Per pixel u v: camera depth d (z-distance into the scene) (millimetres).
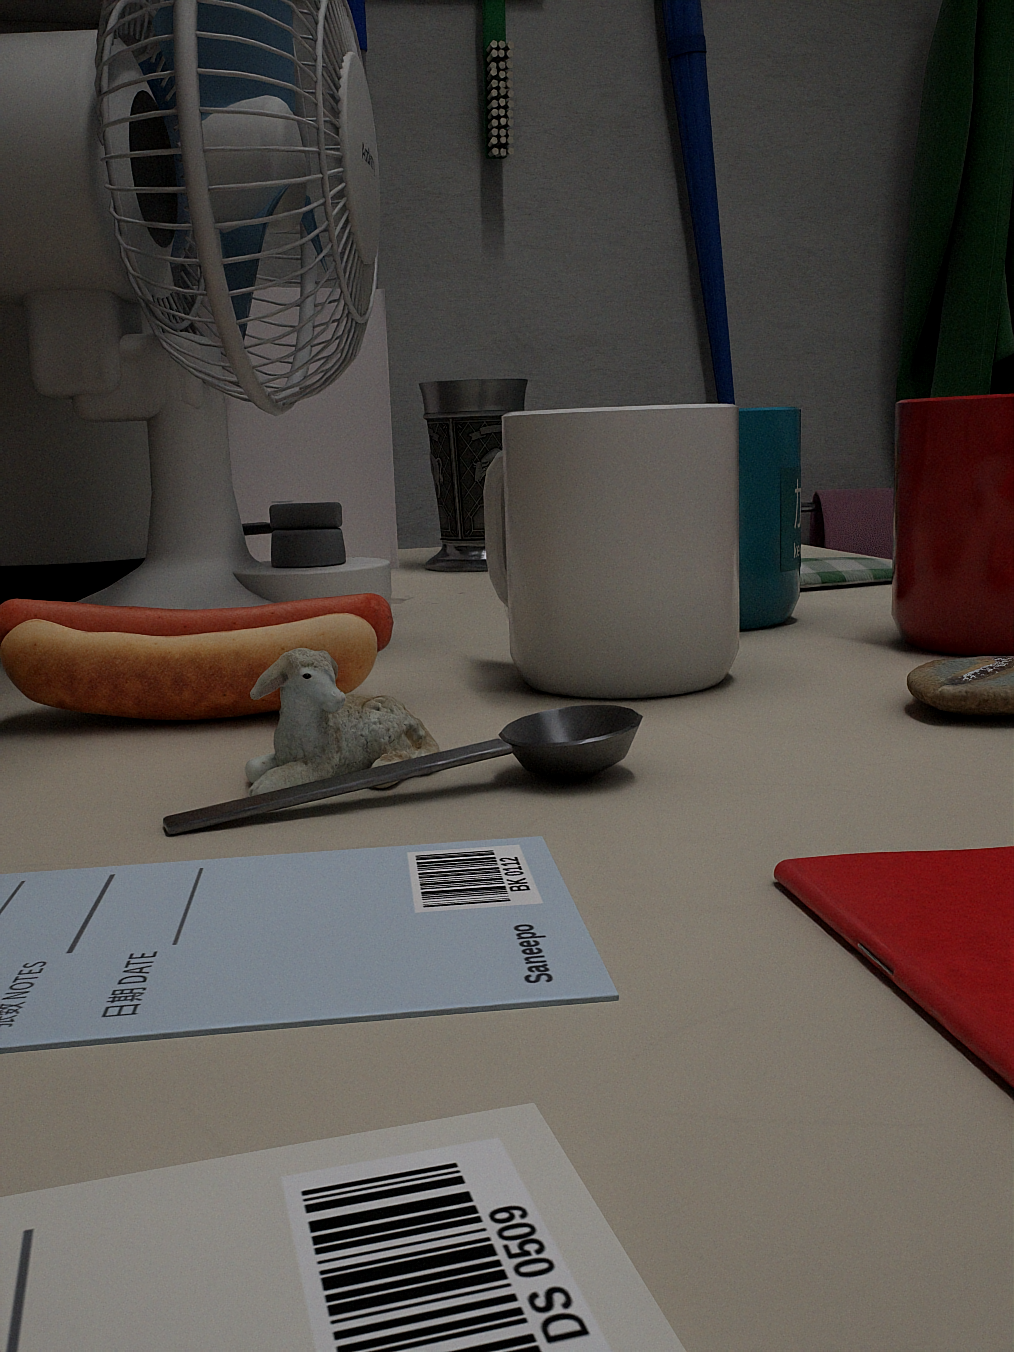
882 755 360
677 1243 148
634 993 213
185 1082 189
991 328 1652
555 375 1743
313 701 339
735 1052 192
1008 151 1645
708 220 1689
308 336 628
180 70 451
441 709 442
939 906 235
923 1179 159
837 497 1769
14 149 504
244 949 234
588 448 428
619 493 429
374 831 306
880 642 544
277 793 322
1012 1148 165
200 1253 147
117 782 361
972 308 1668
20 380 658
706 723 406
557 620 444
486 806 324
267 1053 197
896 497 524
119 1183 161
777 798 322
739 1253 146
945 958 212
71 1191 160
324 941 236
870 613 627
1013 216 1671
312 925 244
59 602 436
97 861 292
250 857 286
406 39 1639
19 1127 179
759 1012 205
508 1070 189
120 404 554
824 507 1759
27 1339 134
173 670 418
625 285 1742
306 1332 133
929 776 337
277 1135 174
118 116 518
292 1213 154
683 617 439
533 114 1683
